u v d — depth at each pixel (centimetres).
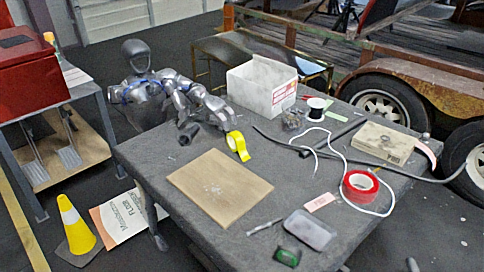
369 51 262.8
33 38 201.2
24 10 434.8
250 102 165.8
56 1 455.7
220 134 152.3
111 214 218.4
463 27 381.0
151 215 194.7
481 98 198.0
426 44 342.1
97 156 250.5
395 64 239.6
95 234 215.7
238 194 119.6
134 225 210.7
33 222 227.9
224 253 101.6
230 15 363.1
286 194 120.7
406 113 238.0
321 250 98.8
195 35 527.8
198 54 463.5
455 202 232.2
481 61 305.0
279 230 107.8
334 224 109.2
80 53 479.0
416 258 197.7
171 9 581.1
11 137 271.4
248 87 161.9
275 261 98.8
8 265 201.4
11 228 224.2
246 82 161.4
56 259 203.8
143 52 143.0
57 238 216.5
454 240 207.1
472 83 212.9
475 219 219.8
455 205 230.0
